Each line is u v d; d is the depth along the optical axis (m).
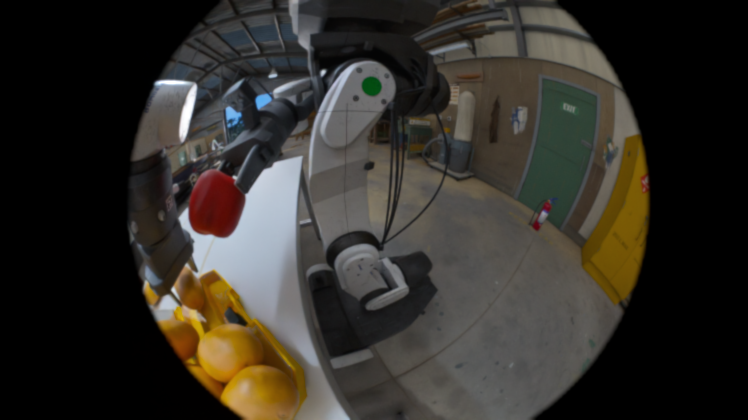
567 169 0.966
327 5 0.059
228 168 0.131
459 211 1.608
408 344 0.539
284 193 0.424
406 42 0.153
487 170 2.292
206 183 0.068
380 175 2.430
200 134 4.246
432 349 0.501
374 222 1.420
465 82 2.005
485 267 0.946
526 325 0.452
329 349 0.379
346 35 0.116
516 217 1.498
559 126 0.896
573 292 0.428
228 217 0.091
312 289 0.620
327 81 0.164
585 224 0.743
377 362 0.447
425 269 0.635
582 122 0.518
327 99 0.153
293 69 6.236
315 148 0.179
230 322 0.066
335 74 0.147
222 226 0.083
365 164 0.233
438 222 1.438
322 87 0.161
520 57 0.865
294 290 0.172
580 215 0.831
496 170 2.124
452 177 2.505
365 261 0.316
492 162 2.156
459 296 0.774
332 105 0.154
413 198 1.826
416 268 0.625
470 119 1.926
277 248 0.235
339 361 0.339
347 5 0.069
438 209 1.635
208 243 0.187
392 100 0.188
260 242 0.239
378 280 0.550
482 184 2.334
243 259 0.192
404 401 0.239
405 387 0.316
